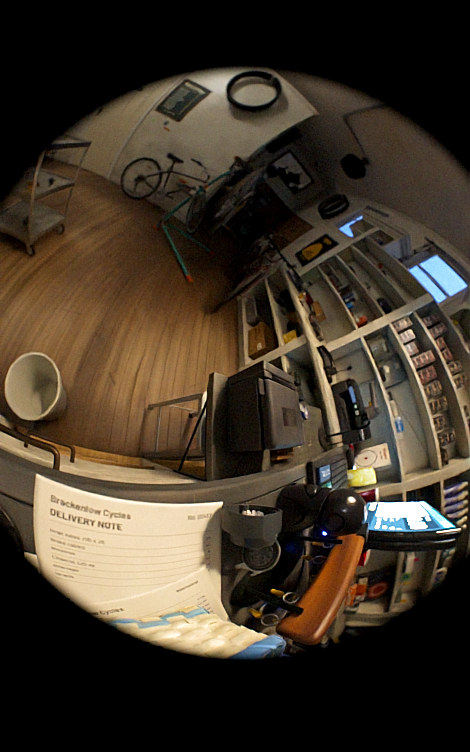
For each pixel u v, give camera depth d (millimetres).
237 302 2228
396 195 920
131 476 243
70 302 644
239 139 934
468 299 448
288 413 340
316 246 2099
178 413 1030
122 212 1127
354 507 150
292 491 228
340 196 1882
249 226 3282
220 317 1798
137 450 731
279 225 3282
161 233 1541
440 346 651
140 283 1134
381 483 767
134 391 858
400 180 645
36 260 407
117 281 965
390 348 1134
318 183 2454
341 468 463
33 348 414
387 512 257
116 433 682
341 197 1890
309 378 1635
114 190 1058
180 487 152
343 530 134
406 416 880
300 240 2455
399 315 927
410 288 1005
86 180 673
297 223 2747
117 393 771
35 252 386
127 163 886
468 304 454
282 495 229
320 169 1968
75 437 498
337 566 105
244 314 2028
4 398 217
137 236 1232
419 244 961
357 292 1518
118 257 1009
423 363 737
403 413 906
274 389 335
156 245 1414
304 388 1386
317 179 2360
